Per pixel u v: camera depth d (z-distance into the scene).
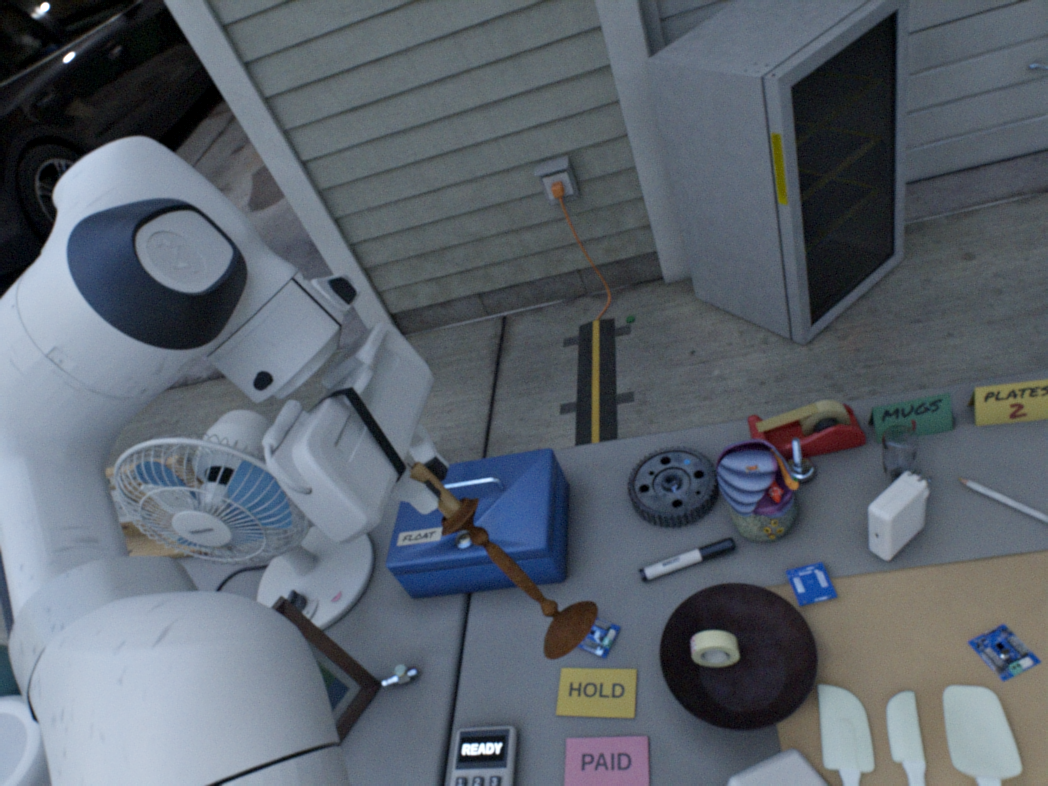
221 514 0.994
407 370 0.597
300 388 2.971
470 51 2.162
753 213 2.007
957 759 0.724
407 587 1.082
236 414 1.064
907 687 0.800
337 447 0.478
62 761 0.279
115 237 0.370
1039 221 2.256
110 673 0.283
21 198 4.459
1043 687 0.758
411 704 0.985
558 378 2.485
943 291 2.184
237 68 2.219
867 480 0.994
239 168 5.265
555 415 2.362
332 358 3.051
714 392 2.203
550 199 2.434
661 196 2.410
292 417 0.473
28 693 0.332
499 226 2.574
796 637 0.850
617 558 1.039
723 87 1.806
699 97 1.896
